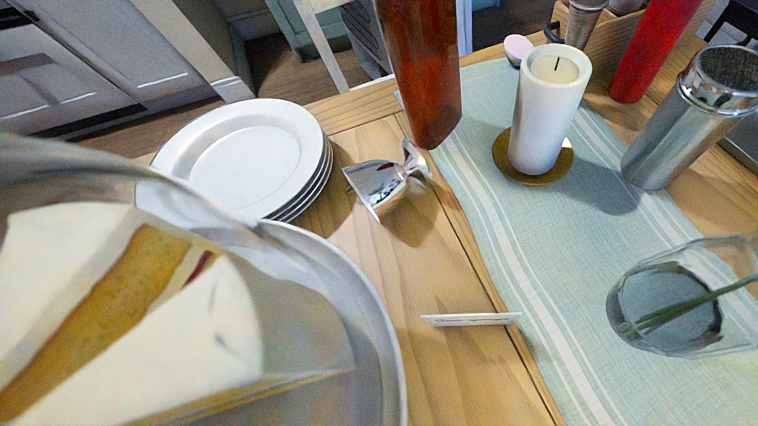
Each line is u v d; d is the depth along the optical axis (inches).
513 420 9.11
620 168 13.07
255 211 10.74
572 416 9.08
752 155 13.41
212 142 12.85
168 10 44.31
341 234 12.08
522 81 9.48
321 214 12.52
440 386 9.56
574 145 13.99
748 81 8.22
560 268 11.26
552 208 12.45
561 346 9.99
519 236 11.87
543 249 11.62
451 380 9.63
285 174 12.06
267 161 12.39
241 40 67.13
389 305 10.76
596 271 11.18
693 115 9.10
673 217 12.15
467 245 11.78
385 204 10.78
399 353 5.76
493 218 12.25
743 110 8.53
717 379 9.50
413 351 10.04
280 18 55.85
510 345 10.09
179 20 45.72
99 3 42.02
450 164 13.55
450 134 14.38
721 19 43.49
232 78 55.07
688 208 12.40
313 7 25.70
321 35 27.37
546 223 12.13
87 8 41.92
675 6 11.03
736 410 9.12
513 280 11.04
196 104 59.12
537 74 9.42
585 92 15.66
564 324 10.32
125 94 51.61
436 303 10.76
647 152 11.18
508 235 11.89
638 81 13.93
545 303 10.65
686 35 16.63
